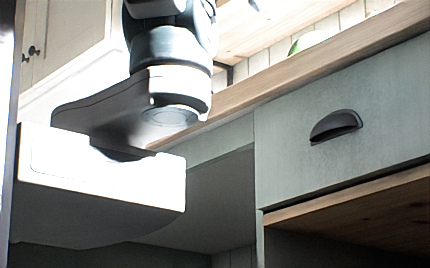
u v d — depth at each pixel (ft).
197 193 6.495
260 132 4.810
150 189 4.101
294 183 4.515
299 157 4.525
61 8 9.582
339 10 7.698
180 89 3.891
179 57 3.933
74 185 3.875
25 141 3.791
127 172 4.051
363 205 4.368
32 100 10.015
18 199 3.988
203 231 7.535
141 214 4.228
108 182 3.977
